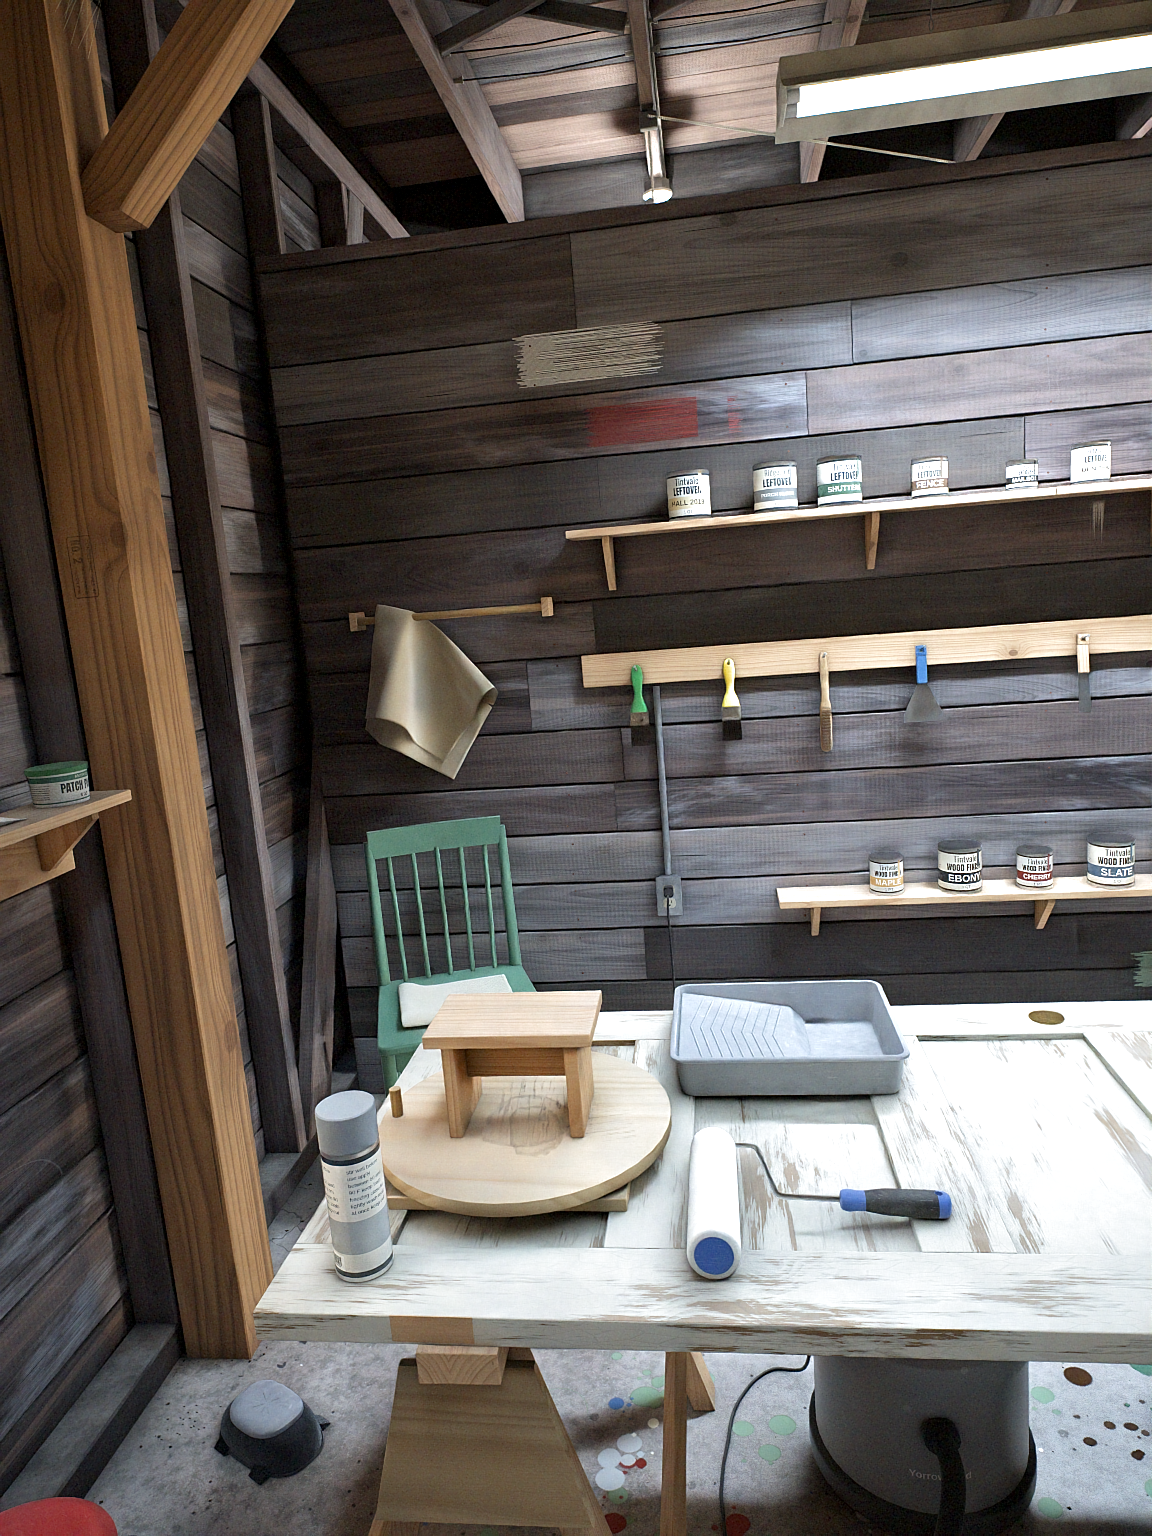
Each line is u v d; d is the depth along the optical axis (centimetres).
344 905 295.8
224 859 250.7
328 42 313.5
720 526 255.7
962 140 385.4
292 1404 178.8
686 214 249.3
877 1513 148.5
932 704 259.3
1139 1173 119.9
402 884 292.1
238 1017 254.0
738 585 264.5
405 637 268.5
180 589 237.2
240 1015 255.1
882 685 264.0
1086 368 244.3
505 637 275.1
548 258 256.2
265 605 282.3
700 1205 110.0
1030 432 248.5
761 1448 169.4
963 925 272.7
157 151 163.0
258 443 286.6
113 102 220.4
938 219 242.9
